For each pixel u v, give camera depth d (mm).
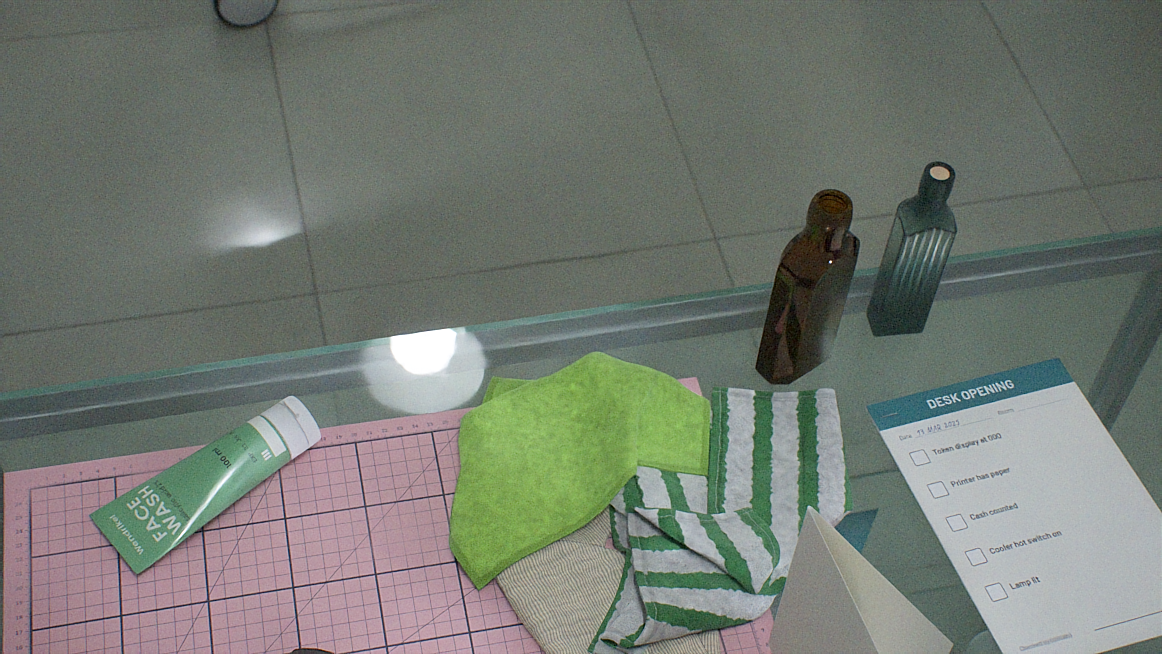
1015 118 2813
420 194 2624
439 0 2904
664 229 2611
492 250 2562
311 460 1120
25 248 2505
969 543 1115
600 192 2651
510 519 1078
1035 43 2930
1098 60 2912
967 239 2638
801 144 2745
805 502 1108
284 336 2435
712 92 2808
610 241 2589
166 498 1072
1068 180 2731
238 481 1077
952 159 2745
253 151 2656
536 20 2890
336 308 2472
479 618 1056
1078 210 2691
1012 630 1078
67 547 1069
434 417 1148
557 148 2705
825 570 936
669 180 2677
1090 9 2993
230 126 2687
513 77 2799
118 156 2630
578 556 1077
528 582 1064
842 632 930
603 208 2630
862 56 2885
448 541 1088
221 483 1074
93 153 2631
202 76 2752
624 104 2777
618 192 2654
